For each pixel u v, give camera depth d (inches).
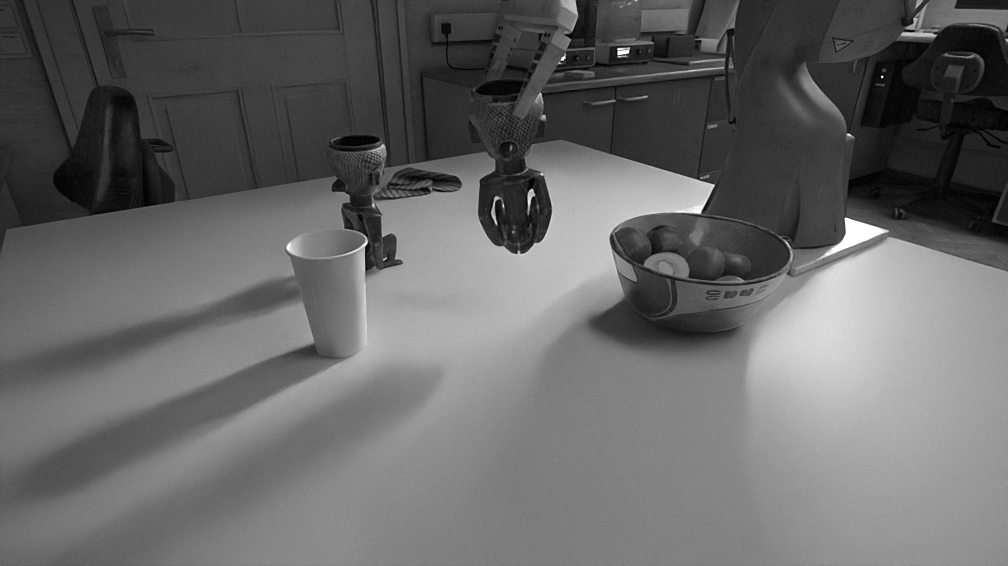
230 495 20.09
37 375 26.38
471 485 20.50
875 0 31.63
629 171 56.23
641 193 50.10
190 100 80.04
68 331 29.79
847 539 18.47
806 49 34.89
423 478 20.79
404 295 33.31
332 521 19.11
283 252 38.81
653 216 33.62
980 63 112.09
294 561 17.76
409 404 24.52
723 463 21.45
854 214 135.35
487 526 18.93
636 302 29.49
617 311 31.64
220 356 27.75
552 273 35.90
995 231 124.22
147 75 75.89
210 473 21.01
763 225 37.97
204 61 78.81
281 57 83.84
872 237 39.58
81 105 72.72
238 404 24.52
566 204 47.52
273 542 18.38
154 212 45.85
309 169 92.09
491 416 23.83
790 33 34.51
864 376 26.29
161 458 21.68
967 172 145.56
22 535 18.61
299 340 29.02
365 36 89.18
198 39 77.54
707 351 28.12
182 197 83.90
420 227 42.91
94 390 25.38
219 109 82.07
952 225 128.98
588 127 87.25
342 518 19.21
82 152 58.75
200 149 82.60
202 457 21.73
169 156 81.11
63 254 38.53
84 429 23.12
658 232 30.77
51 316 31.17
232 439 22.61
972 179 145.06
